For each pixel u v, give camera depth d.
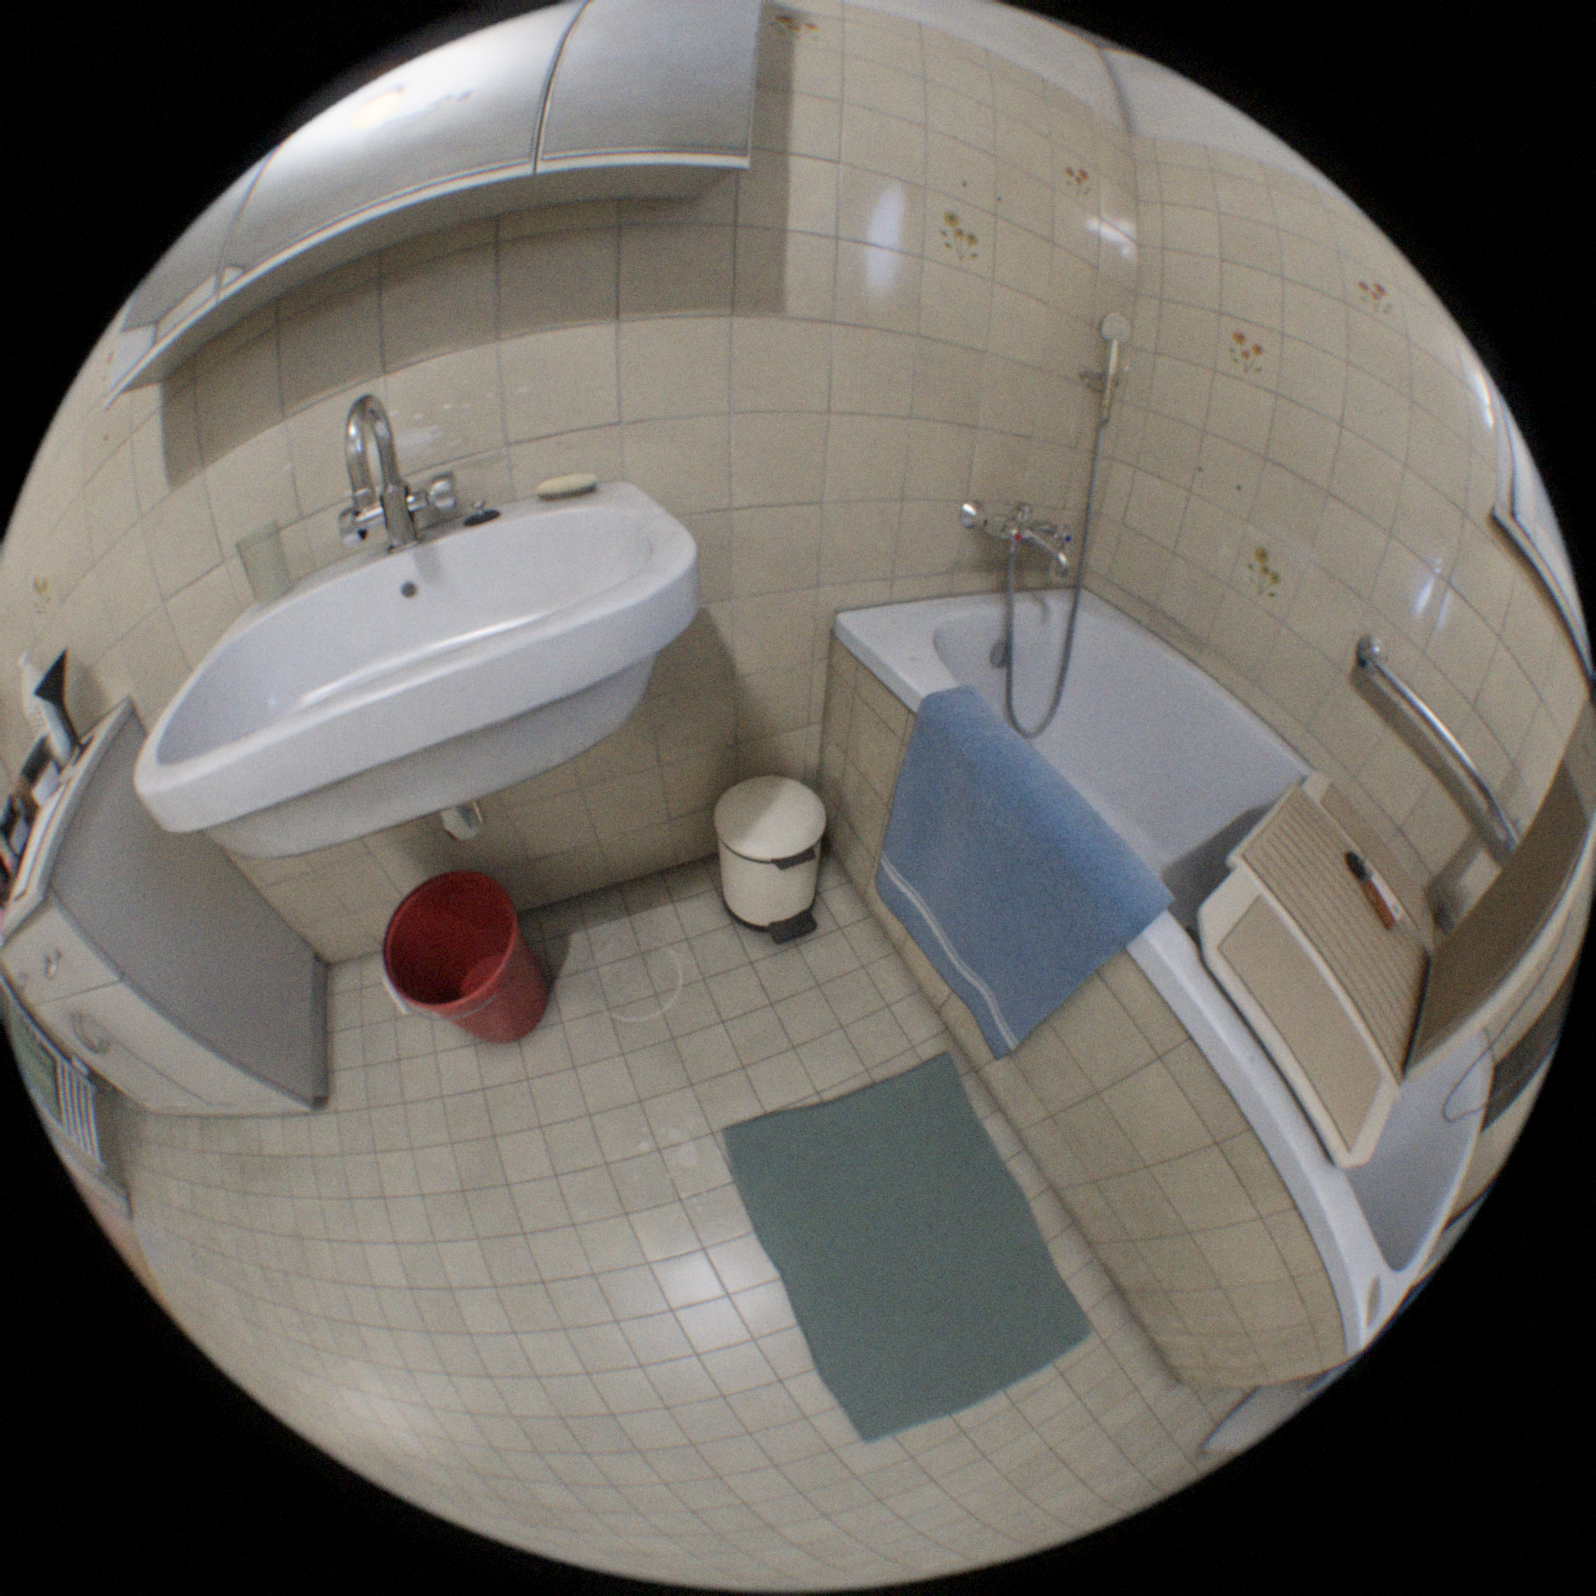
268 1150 0.511
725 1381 0.415
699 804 1.101
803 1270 0.586
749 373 0.575
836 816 1.157
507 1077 0.804
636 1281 0.553
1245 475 0.618
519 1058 0.837
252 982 0.571
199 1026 0.371
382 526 0.494
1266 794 0.755
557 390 0.492
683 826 1.124
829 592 0.890
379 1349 0.271
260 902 0.684
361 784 0.287
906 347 0.611
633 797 1.011
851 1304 0.535
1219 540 0.745
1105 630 1.020
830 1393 0.398
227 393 0.219
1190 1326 0.276
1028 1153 0.722
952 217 0.437
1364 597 0.466
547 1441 0.232
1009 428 0.775
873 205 0.408
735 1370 0.434
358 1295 0.357
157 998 0.291
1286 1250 0.189
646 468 0.621
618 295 0.430
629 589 0.323
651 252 0.396
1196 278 0.425
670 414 0.579
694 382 0.559
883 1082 0.846
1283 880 0.452
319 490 0.408
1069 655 1.082
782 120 0.259
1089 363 0.706
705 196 0.344
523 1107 0.766
